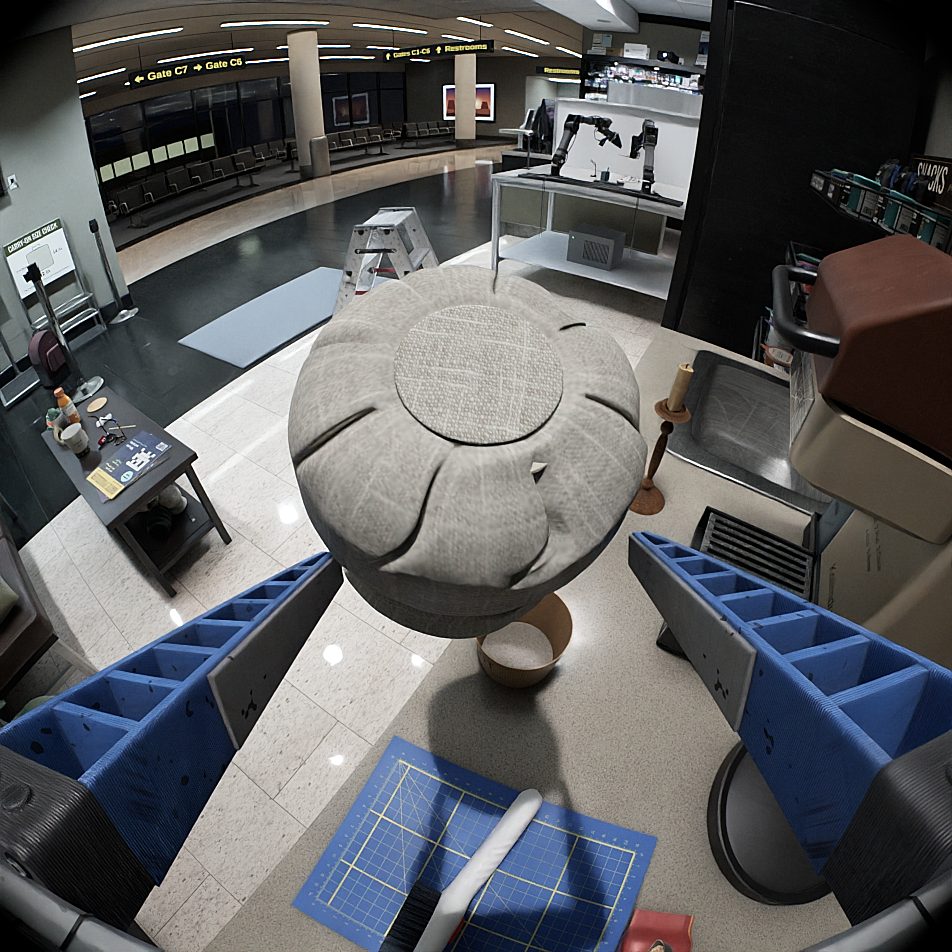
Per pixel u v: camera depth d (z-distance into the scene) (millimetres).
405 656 1353
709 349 851
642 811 310
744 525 471
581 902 257
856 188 551
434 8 4072
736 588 79
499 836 279
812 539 461
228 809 976
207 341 2822
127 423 1458
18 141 1832
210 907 763
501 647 425
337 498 87
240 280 3703
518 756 351
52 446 1377
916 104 583
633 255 3392
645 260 3319
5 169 1868
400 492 83
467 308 99
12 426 2259
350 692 1263
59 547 1575
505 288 106
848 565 342
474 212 5200
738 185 1082
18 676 844
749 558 441
